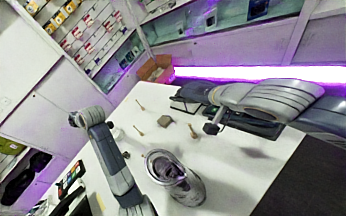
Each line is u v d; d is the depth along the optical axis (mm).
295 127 189
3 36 1119
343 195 543
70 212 574
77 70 1372
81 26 1405
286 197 627
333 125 153
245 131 342
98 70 1471
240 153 326
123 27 1558
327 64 744
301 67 866
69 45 1319
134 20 1471
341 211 527
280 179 669
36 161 1530
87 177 636
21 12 994
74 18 1343
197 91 335
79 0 1254
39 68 1346
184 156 406
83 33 1441
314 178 609
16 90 1313
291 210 599
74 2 1293
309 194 593
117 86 1701
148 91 727
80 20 1379
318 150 647
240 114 340
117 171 253
